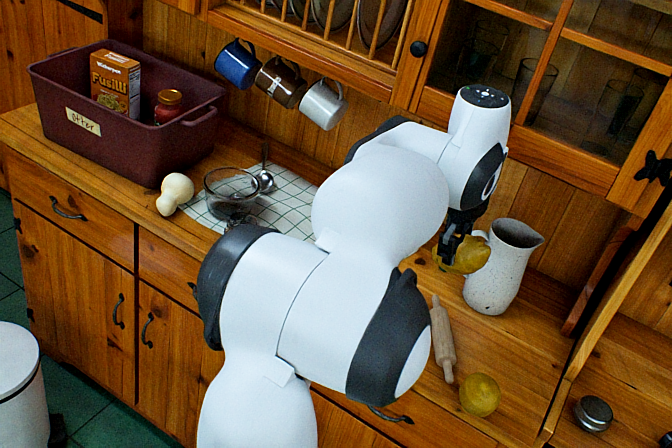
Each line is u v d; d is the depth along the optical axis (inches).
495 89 34.94
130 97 66.17
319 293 20.35
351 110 66.04
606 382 52.67
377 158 23.64
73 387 82.61
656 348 57.27
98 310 71.20
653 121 39.34
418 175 23.83
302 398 20.80
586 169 42.84
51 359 85.32
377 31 50.29
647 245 44.58
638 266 45.60
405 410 52.09
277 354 21.04
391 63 53.17
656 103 38.90
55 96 60.27
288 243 21.99
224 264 21.47
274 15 56.74
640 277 57.79
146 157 58.76
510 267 53.12
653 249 44.49
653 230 43.90
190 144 63.13
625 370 54.24
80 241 66.90
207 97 66.43
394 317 19.94
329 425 58.36
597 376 53.02
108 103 67.24
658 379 54.15
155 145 57.92
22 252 74.47
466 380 45.49
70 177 61.35
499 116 33.83
